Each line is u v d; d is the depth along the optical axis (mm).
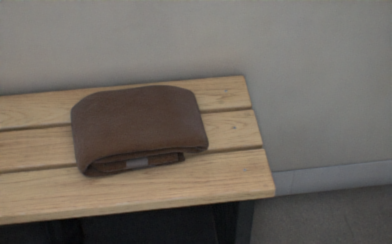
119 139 930
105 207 905
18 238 1362
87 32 1024
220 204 1236
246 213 984
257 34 1076
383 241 1358
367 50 1140
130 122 964
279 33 1081
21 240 1358
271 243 1356
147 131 952
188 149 959
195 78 1137
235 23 1051
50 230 1192
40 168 970
